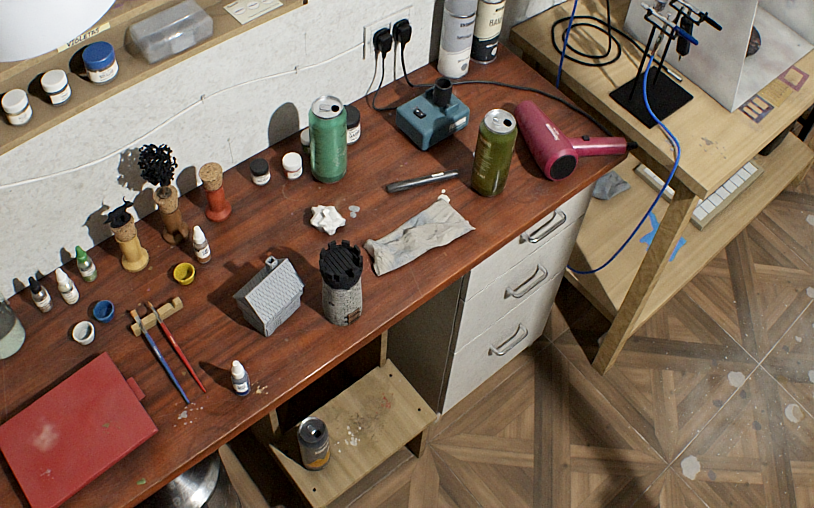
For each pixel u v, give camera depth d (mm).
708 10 1456
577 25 1662
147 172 1105
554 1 1722
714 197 2227
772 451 1958
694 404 2030
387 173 1351
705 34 1493
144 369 1086
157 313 1128
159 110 1129
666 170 1517
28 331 1102
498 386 2023
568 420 1977
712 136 1490
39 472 947
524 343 1967
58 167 1054
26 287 1148
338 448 1651
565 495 1853
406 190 1331
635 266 2068
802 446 1972
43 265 1152
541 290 1769
